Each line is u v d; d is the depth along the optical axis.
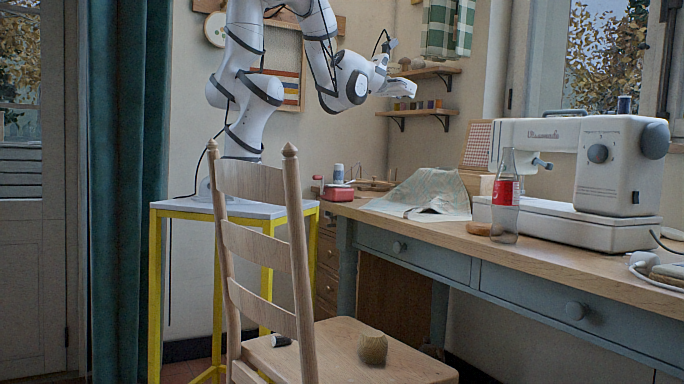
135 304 1.711
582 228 1.047
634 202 0.998
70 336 1.977
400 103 2.416
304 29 1.515
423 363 1.164
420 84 2.278
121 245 1.718
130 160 1.676
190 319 2.131
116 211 1.719
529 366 1.747
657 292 0.752
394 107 2.320
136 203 1.680
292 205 0.852
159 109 1.709
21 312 1.881
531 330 1.738
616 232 0.991
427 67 2.232
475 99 1.970
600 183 1.027
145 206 1.743
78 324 1.988
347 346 1.240
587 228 1.037
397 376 1.091
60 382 1.897
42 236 1.885
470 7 1.881
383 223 1.406
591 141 1.044
